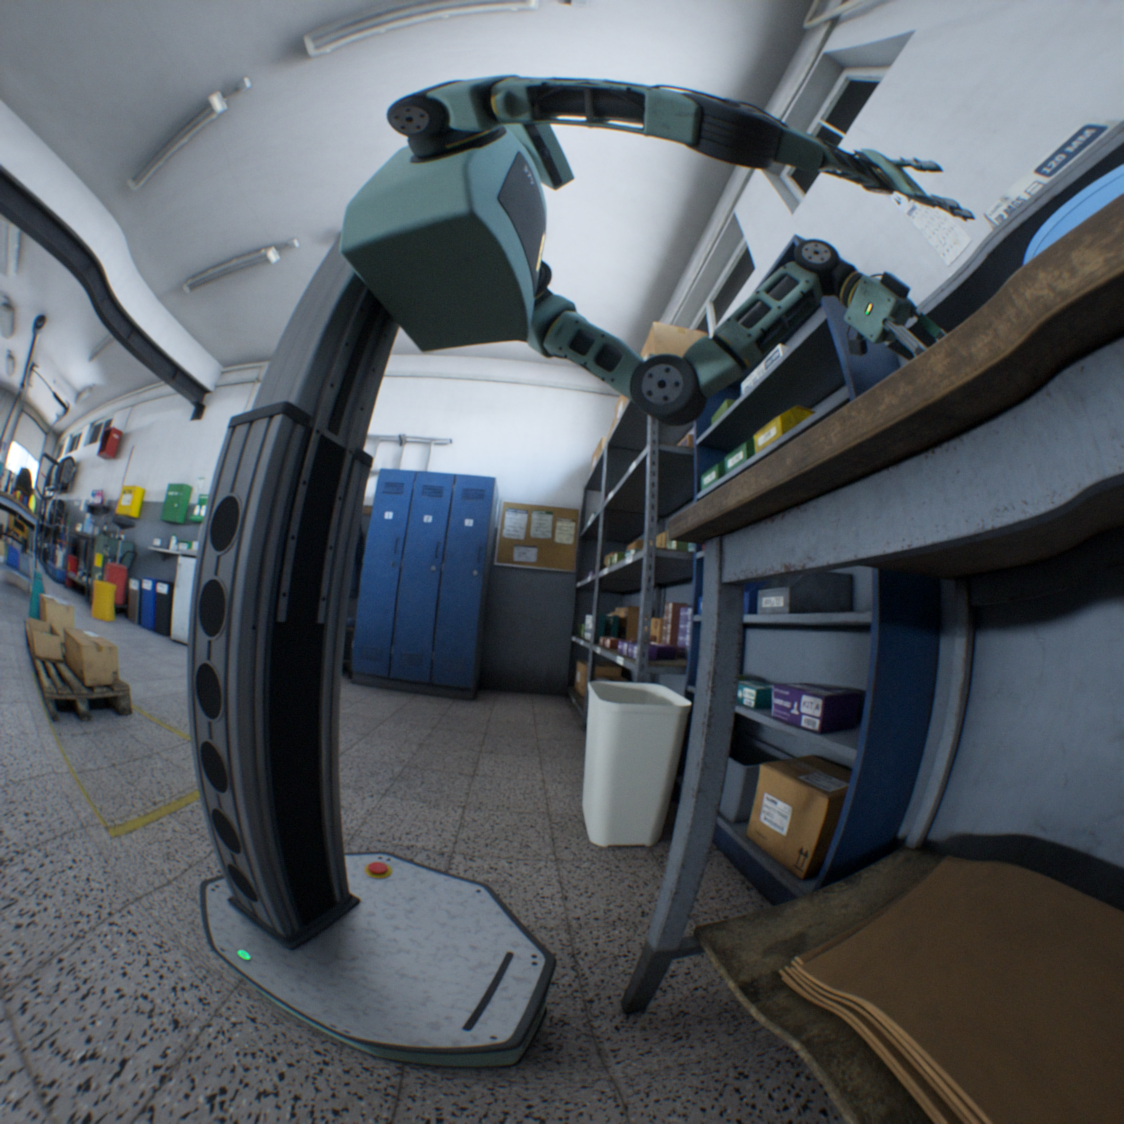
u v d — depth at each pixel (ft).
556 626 11.387
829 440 0.679
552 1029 0.929
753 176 3.835
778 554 1.066
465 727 7.086
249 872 0.815
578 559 11.637
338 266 1.222
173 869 1.088
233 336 9.812
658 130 0.613
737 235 5.442
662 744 3.395
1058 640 0.555
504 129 0.876
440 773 4.786
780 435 3.140
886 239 1.820
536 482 11.939
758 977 0.771
